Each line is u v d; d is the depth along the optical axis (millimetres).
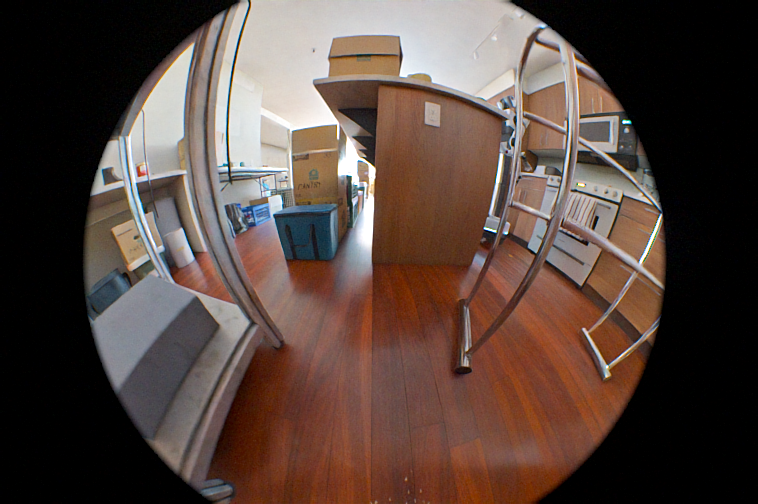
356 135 1022
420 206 621
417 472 88
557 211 97
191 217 624
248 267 663
